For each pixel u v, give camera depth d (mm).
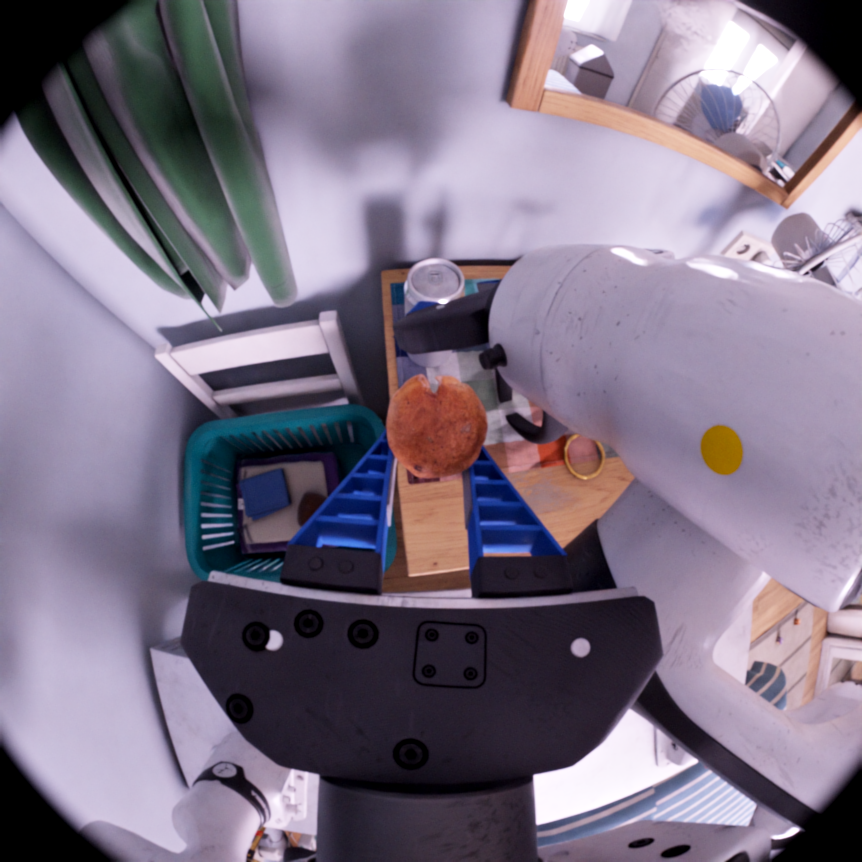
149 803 210
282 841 479
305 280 538
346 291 590
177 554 623
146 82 91
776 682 785
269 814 255
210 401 704
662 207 413
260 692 64
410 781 53
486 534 115
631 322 86
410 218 444
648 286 84
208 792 217
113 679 310
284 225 409
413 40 185
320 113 255
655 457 83
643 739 415
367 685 70
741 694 82
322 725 60
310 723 60
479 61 213
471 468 136
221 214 260
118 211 194
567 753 58
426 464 126
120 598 405
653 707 99
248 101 204
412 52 199
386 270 526
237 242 314
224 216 266
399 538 1311
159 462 611
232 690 62
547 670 75
